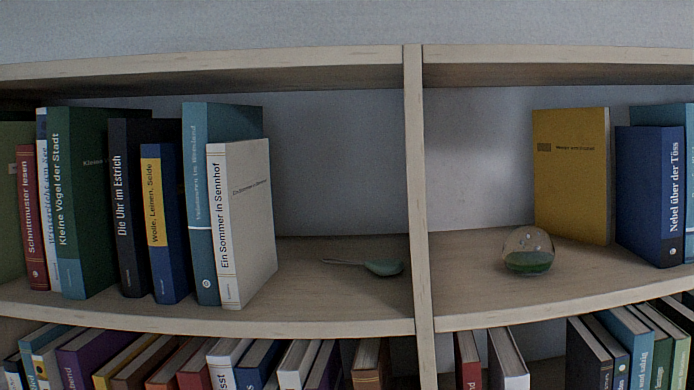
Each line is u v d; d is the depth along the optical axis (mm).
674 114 465
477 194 664
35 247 306
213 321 312
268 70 352
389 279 442
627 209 515
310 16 647
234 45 622
